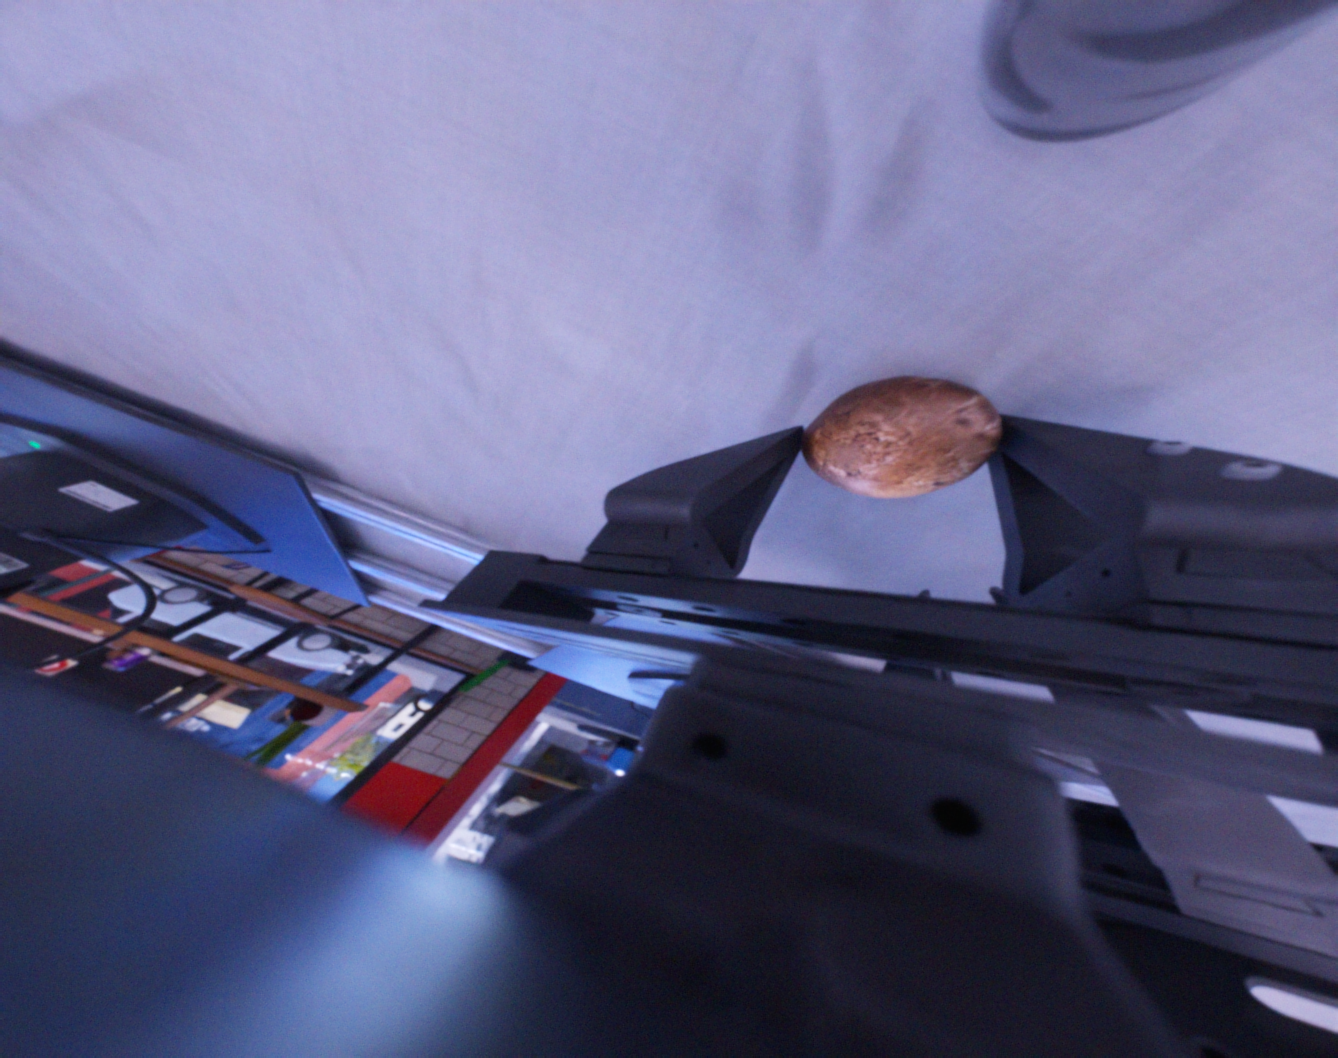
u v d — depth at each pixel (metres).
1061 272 0.082
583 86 0.079
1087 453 0.070
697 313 0.110
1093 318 0.087
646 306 0.112
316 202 0.114
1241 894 0.069
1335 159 0.063
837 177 0.080
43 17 0.095
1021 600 0.086
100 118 0.111
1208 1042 0.066
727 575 0.111
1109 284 0.082
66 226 0.148
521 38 0.076
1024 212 0.077
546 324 0.126
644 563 0.078
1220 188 0.068
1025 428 0.089
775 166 0.081
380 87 0.088
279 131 0.101
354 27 0.081
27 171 0.132
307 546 0.352
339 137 0.099
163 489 0.303
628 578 0.077
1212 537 0.050
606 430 0.157
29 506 0.280
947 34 0.063
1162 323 0.084
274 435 0.240
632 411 0.146
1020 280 0.085
